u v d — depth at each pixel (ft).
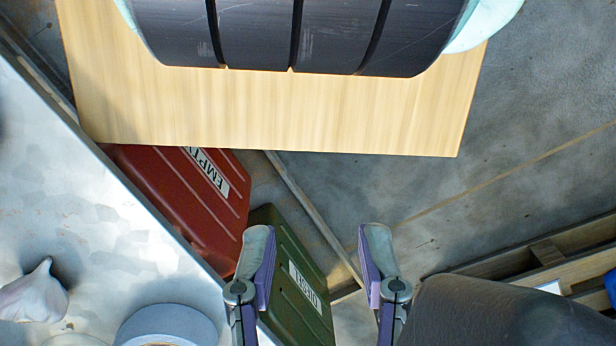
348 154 4.167
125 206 1.429
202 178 2.890
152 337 1.528
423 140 1.490
